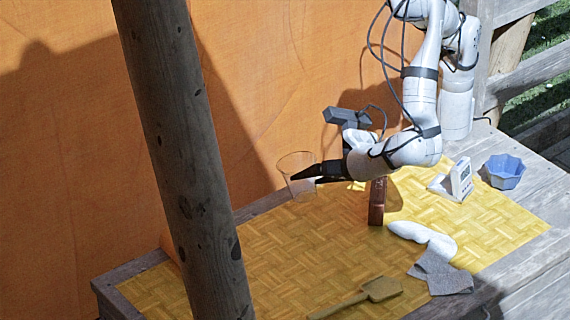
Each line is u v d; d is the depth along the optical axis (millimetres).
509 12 3270
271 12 2764
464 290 2539
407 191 2827
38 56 2397
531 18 3364
